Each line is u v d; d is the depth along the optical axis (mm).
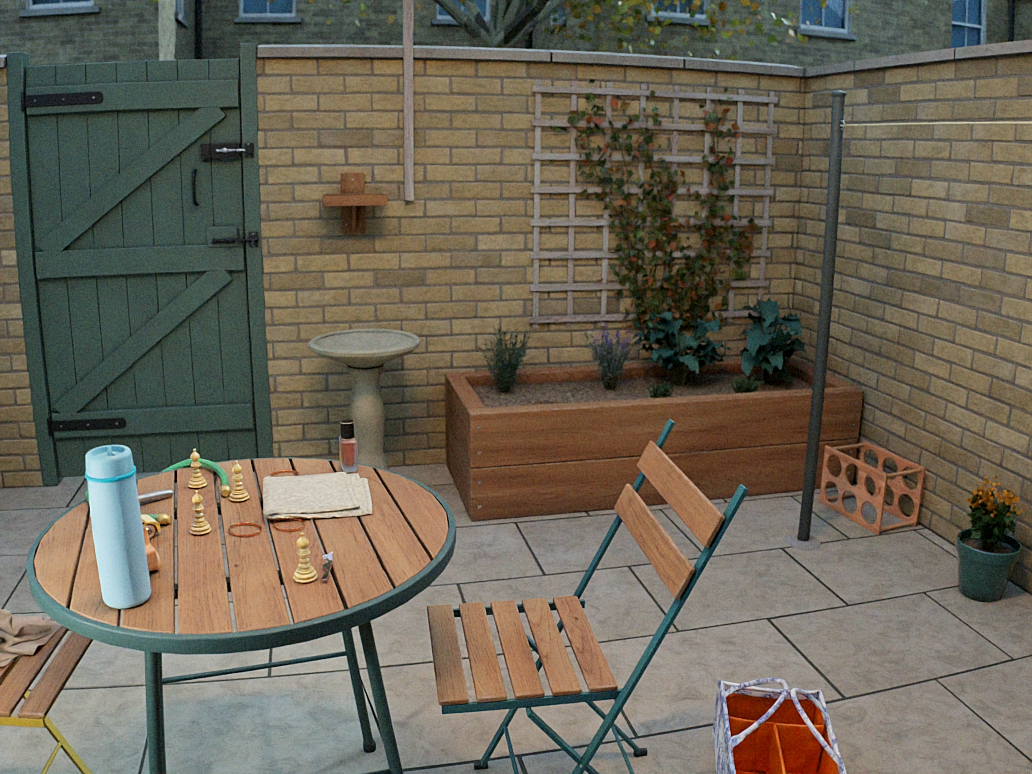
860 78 3606
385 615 2688
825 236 2960
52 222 3425
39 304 3499
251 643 1207
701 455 3578
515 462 3391
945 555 3090
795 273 4252
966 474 3098
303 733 2096
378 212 3715
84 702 2152
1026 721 2091
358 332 3686
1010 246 2824
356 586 1353
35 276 3451
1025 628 2553
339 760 2001
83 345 3569
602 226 3965
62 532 1503
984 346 2981
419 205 3750
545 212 3888
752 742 1934
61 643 2425
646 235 4023
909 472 3275
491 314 3937
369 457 3548
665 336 3950
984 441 2998
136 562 1246
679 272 4068
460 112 3702
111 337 3591
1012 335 2841
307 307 3740
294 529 1547
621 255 3990
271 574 1383
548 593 2848
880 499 3257
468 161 3756
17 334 3465
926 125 3212
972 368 3053
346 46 3525
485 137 3749
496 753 2047
